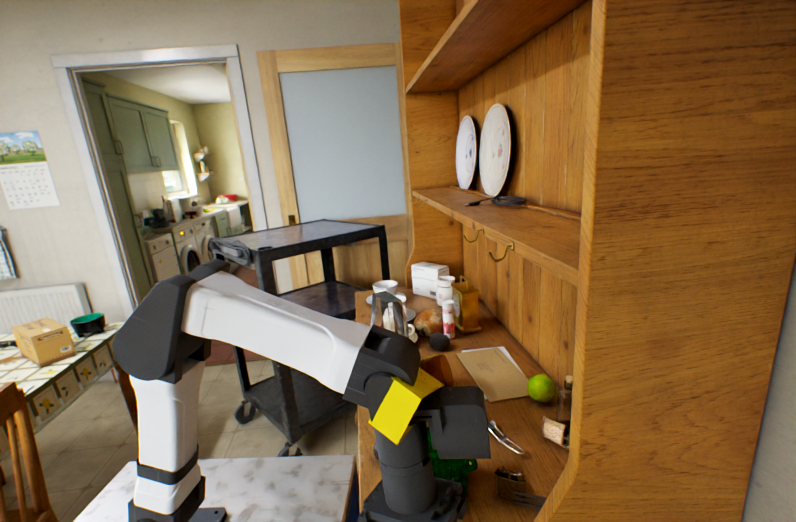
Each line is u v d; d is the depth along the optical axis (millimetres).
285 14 2392
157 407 460
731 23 316
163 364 415
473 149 1259
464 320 1139
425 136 1429
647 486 439
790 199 361
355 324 435
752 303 388
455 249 1552
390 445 418
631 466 429
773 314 393
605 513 444
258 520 650
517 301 1046
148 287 3363
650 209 352
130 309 2775
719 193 354
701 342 394
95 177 2528
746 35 320
